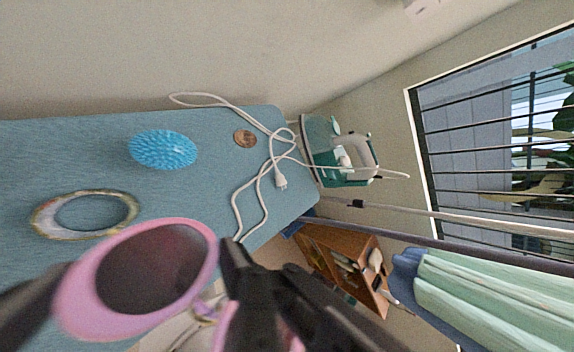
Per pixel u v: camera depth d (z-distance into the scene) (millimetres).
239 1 128
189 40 150
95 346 151
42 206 127
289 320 57
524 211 1850
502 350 330
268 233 287
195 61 180
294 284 59
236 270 65
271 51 206
